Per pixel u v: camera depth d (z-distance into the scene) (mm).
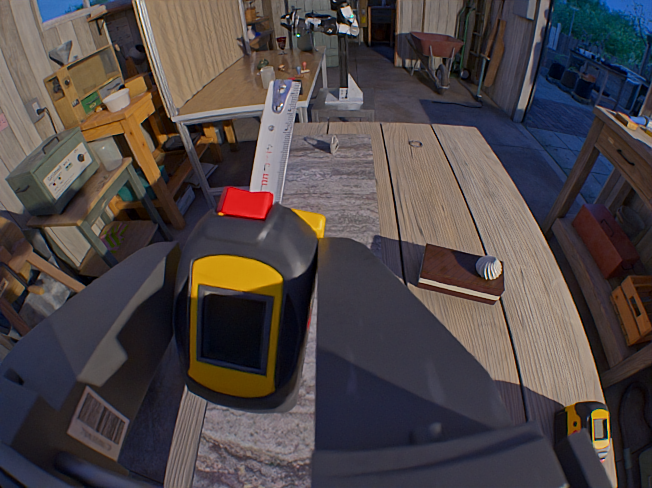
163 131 2073
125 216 1710
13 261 583
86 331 55
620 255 928
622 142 779
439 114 2688
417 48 3200
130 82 1177
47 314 754
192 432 273
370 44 5431
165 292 86
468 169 586
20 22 630
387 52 4799
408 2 3208
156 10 947
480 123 2559
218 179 2080
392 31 4933
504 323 344
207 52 1518
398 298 68
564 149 2257
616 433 689
